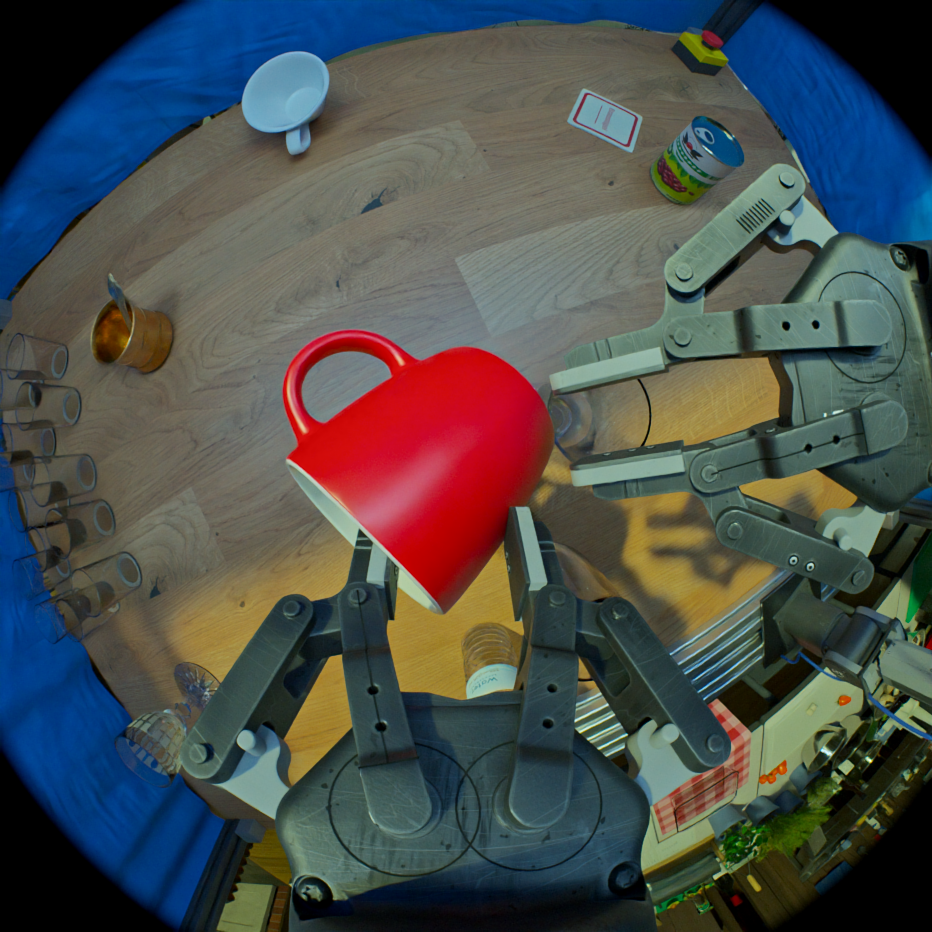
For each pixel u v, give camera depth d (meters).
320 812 0.053
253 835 0.382
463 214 0.355
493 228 0.360
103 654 0.359
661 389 0.396
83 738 0.262
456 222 0.355
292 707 0.086
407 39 0.413
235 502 0.364
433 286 0.361
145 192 0.300
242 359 0.349
